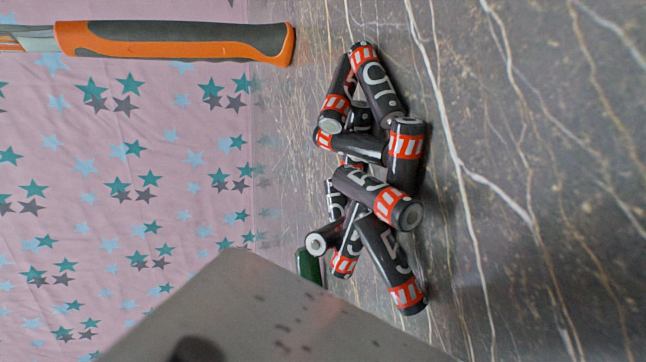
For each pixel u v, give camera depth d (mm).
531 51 97
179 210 699
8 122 524
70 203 618
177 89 582
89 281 712
